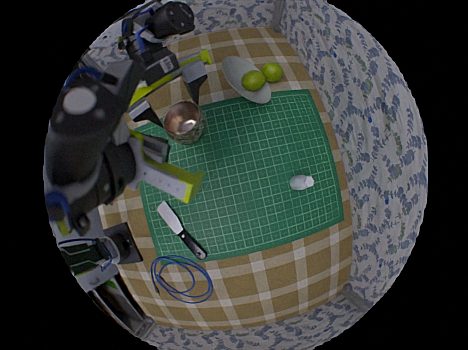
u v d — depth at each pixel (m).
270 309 0.387
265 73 0.407
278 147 0.432
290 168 0.427
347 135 0.376
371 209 0.312
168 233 0.412
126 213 0.420
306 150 0.431
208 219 0.416
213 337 0.324
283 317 0.381
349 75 0.272
